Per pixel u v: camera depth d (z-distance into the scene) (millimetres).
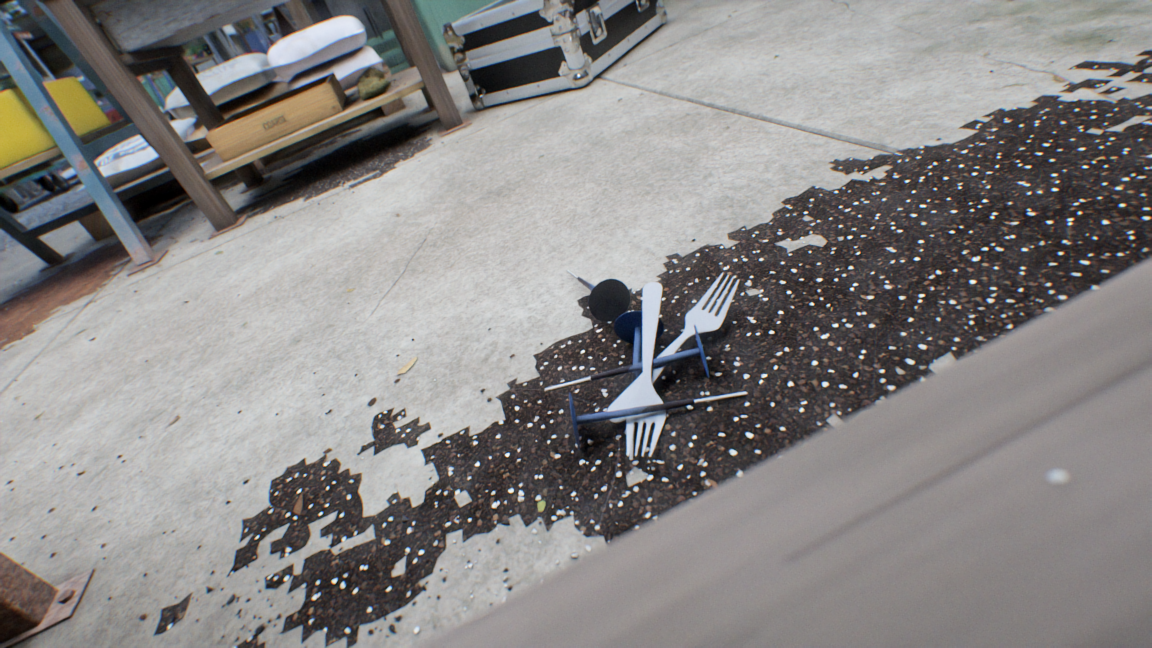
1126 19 698
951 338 391
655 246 635
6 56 1272
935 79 743
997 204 489
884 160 616
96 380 885
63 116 1339
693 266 573
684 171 775
